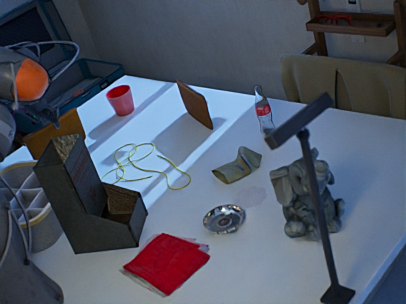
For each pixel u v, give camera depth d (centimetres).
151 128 238.7
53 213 193.5
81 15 365.6
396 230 159.3
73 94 337.1
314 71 228.4
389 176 177.8
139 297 163.9
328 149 196.6
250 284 157.2
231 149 211.5
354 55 252.3
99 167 224.8
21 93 171.2
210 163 207.8
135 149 228.7
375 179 178.3
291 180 158.5
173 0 306.3
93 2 352.2
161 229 185.3
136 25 337.6
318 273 154.2
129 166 219.9
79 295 170.8
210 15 294.9
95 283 173.1
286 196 162.4
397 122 198.8
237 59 299.6
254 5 272.9
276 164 197.3
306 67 229.4
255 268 161.4
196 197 194.0
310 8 231.6
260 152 205.3
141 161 220.6
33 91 172.6
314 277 153.4
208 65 316.4
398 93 207.4
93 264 180.2
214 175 200.3
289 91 241.2
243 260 165.1
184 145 221.8
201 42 310.0
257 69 294.3
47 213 190.0
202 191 195.8
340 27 219.1
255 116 225.5
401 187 172.5
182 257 170.0
